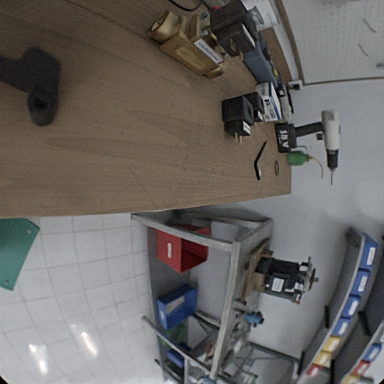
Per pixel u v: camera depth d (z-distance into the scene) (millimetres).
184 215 1301
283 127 445
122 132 106
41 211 65
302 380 484
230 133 207
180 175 152
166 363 1052
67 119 74
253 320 647
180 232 722
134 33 96
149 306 1126
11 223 447
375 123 442
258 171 304
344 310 376
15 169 52
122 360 823
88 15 62
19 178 54
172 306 1065
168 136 139
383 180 434
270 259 632
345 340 414
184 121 154
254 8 73
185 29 100
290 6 246
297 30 334
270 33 391
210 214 1197
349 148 567
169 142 140
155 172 131
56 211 72
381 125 418
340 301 418
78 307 679
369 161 489
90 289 771
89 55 74
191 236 677
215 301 1125
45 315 499
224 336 511
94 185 92
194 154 166
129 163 112
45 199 67
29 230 518
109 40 82
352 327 415
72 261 710
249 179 282
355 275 376
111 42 84
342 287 458
